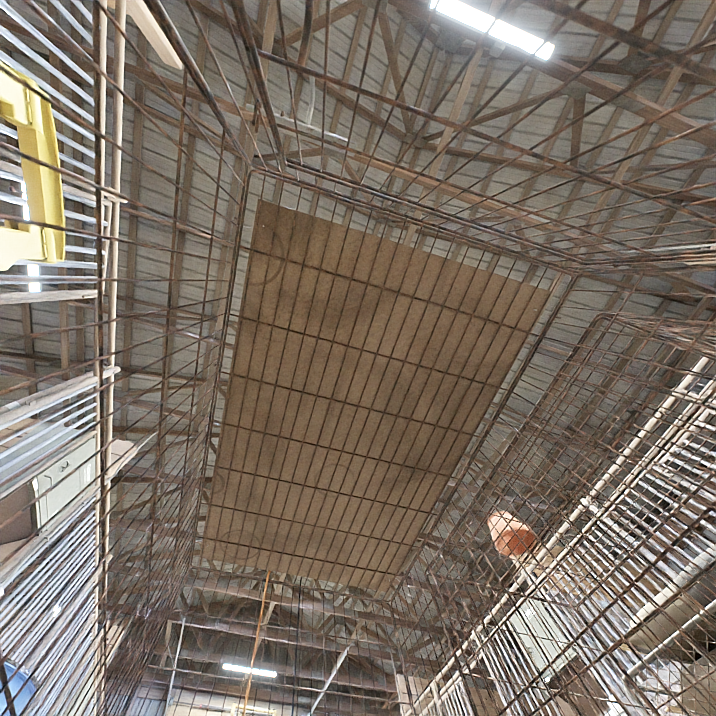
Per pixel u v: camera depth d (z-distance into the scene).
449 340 0.660
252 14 3.405
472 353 0.672
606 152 3.904
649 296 4.144
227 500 0.838
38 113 0.373
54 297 1.505
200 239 4.228
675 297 3.932
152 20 1.764
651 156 3.755
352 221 4.822
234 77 3.592
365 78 4.017
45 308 4.001
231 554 0.922
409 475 0.804
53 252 0.435
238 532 0.885
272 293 0.621
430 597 6.726
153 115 3.446
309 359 0.677
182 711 6.161
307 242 0.579
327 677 6.379
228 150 3.810
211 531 0.884
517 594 0.959
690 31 3.418
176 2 3.182
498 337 0.658
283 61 0.252
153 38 1.893
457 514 5.968
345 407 0.724
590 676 2.450
